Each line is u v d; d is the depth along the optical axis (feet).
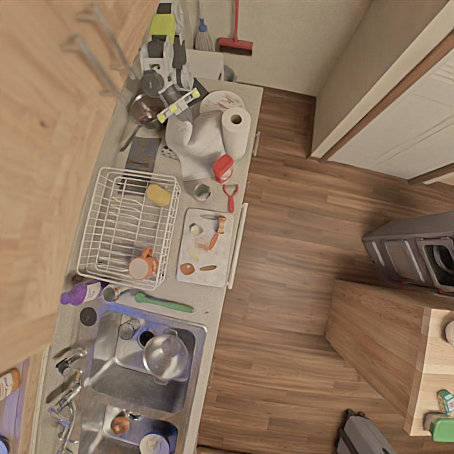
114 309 2.539
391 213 5.806
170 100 2.043
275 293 5.458
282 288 5.479
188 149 2.334
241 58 5.280
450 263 3.718
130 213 2.741
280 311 5.385
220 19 4.282
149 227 2.714
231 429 4.879
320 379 5.094
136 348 3.040
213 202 2.769
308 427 4.881
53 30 0.718
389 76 2.752
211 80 3.065
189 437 2.296
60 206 0.989
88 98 1.017
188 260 2.617
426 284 3.990
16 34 0.602
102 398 2.353
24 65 0.662
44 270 0.942
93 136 1.129
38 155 0.811
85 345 2.459
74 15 0.787
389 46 2.663
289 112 6.283
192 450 2.267
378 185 5.937
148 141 2.890
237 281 5.505
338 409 4.954
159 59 1.734
